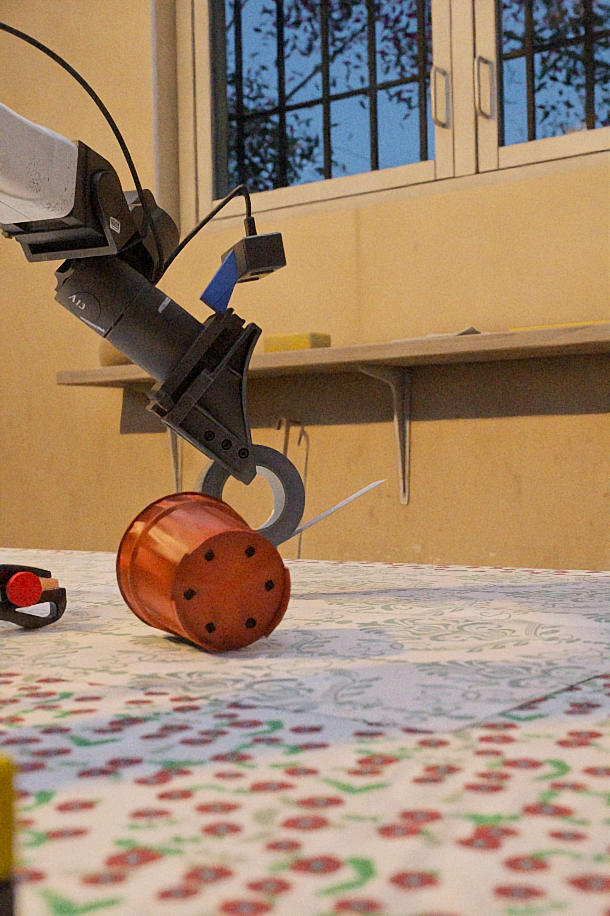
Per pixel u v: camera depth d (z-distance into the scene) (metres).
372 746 0.449
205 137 2.576
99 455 2.653
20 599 0.776
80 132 2.679
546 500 2.031
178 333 0.907
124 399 2.607
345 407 2.269
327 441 2.294
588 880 0.303
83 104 2.673
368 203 2.329
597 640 0.678
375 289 2.227
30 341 2.782
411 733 0.469
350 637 0.720
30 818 0.367
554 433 2.021
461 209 2.121
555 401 2.020
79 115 2.681
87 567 1.256
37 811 0.374
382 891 0.298
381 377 2.132
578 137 2.081
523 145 2.142
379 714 0.501
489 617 0.793
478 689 0.550
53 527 2.742
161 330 0.903
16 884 0.222
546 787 0.388
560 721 0.484
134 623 0.805
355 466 2.257
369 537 2.240
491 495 2.091
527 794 0.381
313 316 2.310
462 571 1.120
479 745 0.447
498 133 2.176
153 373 0.921
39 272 2.762
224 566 0.669
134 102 2.582
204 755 0.441
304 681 0.579
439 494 2.152
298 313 2.331
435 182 2.242
